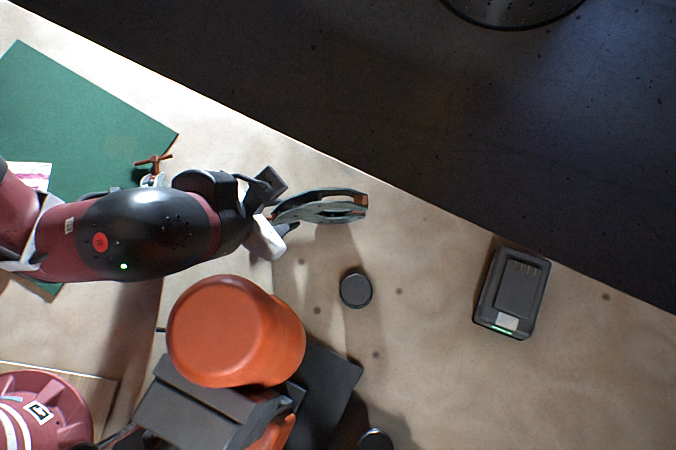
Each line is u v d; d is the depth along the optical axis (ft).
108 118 3.078
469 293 2.758
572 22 6.261
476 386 2.644
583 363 2.655
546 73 6.117
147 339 2.763
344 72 6.227
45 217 1.903
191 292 1.242
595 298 2.730
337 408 2.579
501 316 2.546
